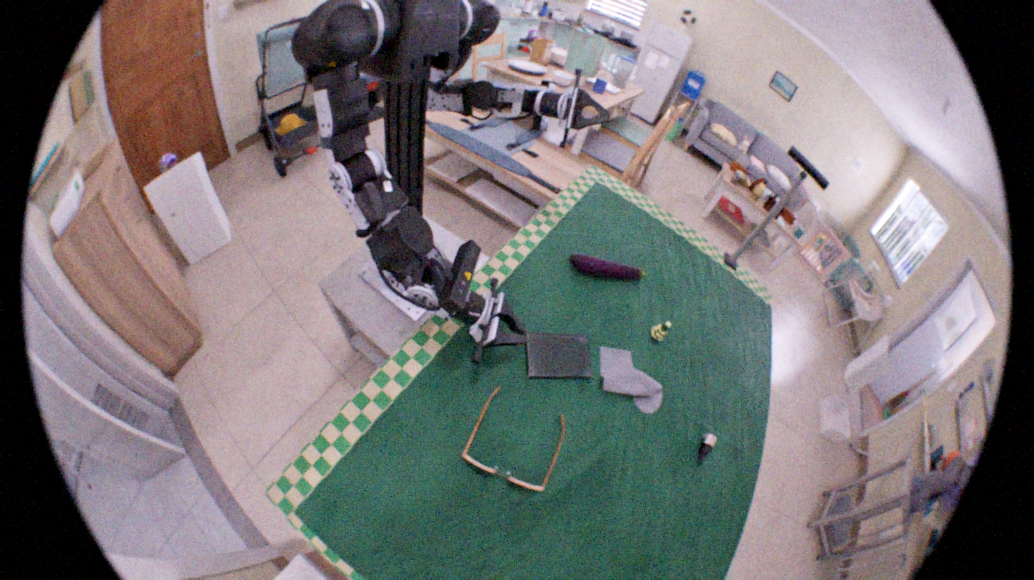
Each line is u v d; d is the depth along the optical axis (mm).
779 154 3038
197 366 868
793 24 1877
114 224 341
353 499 364
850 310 2419
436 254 463
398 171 593
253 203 1494
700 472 500
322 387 1050
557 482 458
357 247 1495
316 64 280
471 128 1571
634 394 580
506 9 2742
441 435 470
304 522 310
